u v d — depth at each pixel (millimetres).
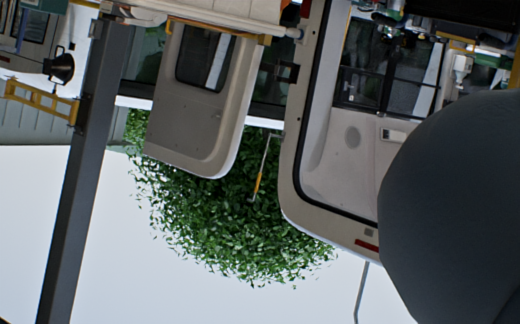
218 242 40320
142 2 2729
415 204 82
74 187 7799
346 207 7201
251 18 2935
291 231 38861
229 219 39320
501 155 80
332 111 7261
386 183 86
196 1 2833
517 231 77
